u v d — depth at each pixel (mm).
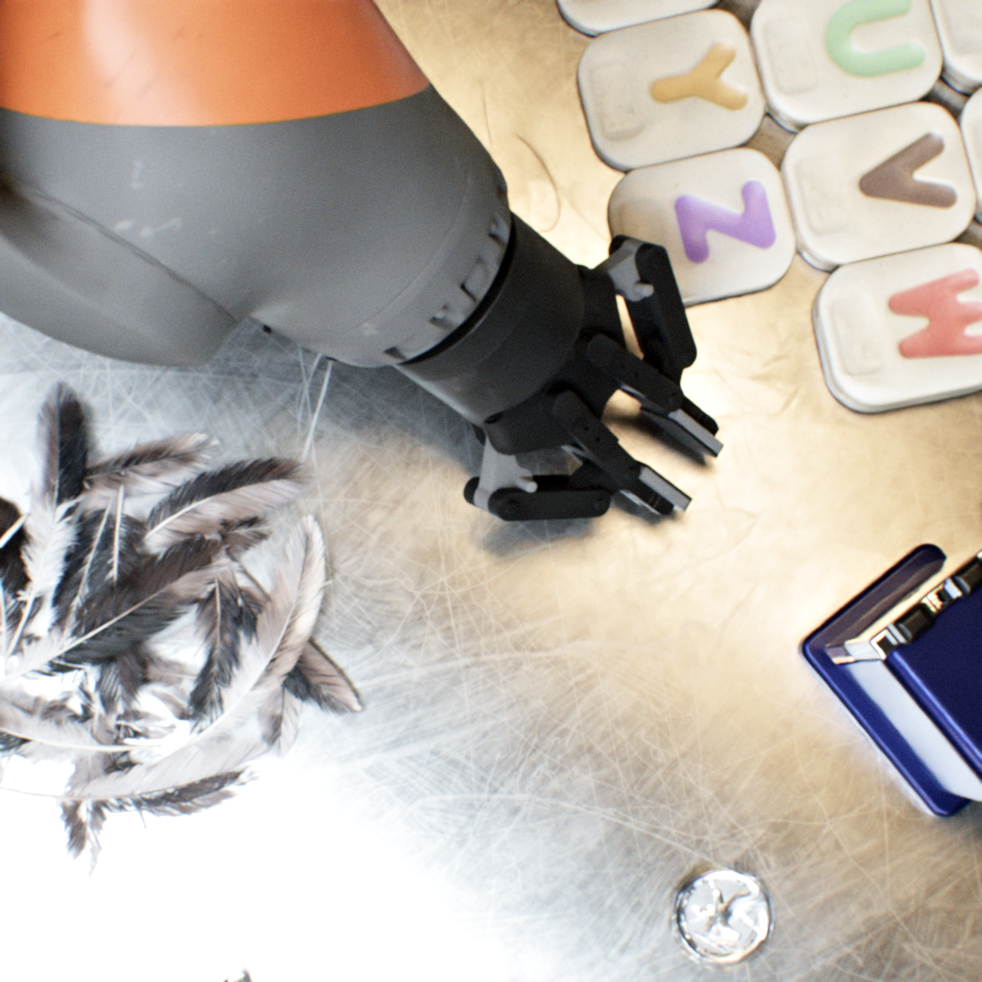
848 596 874
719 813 866
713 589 876
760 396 884
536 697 873
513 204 895
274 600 868
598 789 868
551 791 868
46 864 870
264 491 872
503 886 865
